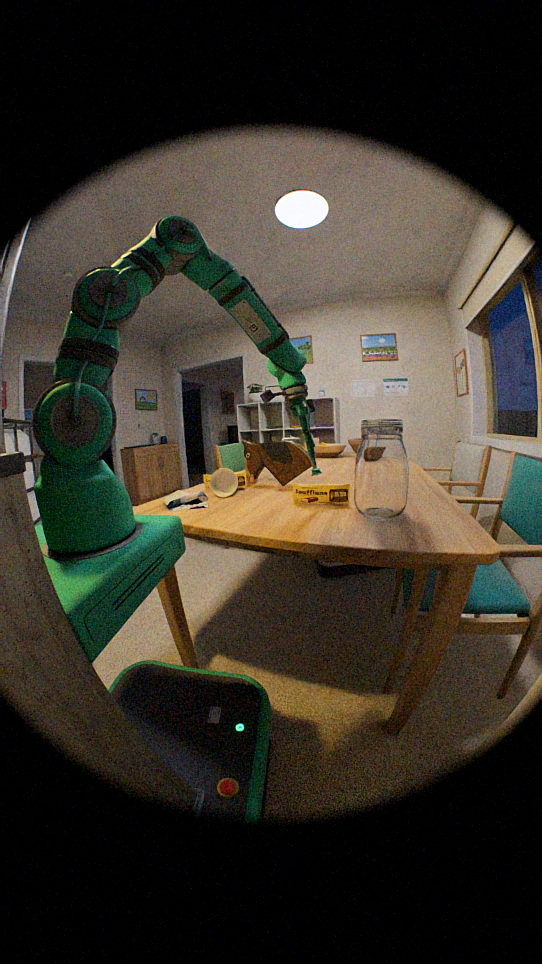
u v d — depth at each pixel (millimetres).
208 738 406
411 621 611
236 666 899
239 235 1547
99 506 286
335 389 2946
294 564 1772
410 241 1462
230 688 570
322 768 443
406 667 790
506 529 1258
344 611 1222
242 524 569
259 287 2469
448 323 2213
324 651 962
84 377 277
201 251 369
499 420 7408
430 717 536
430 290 2185
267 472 1256
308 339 2933
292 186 1025
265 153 744
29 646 110
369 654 905
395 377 2635
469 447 1341
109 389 3126
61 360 256
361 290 2474
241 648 1006
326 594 1391
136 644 975
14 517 123
